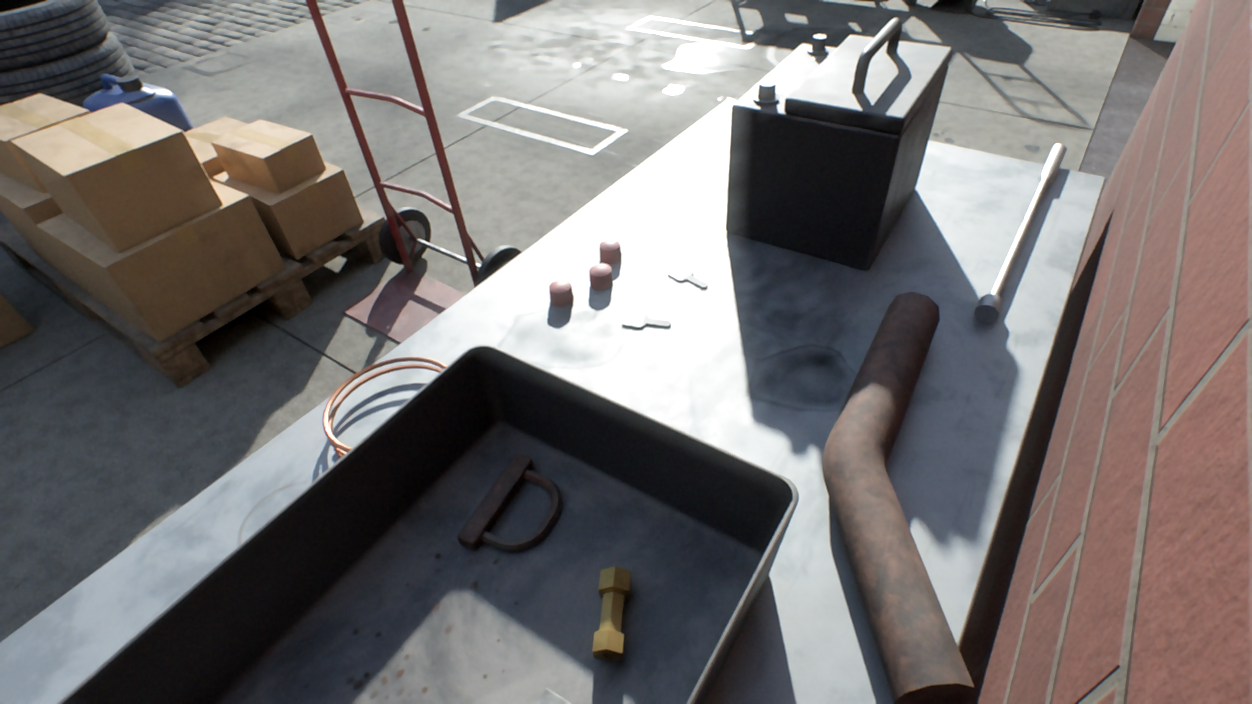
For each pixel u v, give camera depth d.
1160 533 0.234
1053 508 0.428
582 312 0.681
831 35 3.750
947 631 0.383
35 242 1.992
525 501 0.506
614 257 0.738
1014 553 0.497
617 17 4.215
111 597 0.469
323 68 3.782
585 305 0.690
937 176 0.850
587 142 2.883
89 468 1.648
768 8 4.190
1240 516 0.183
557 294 0.679
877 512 0.437
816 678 0.404
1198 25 0.746
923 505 0.491
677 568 0.458
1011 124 2.799
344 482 0.444
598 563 0.464
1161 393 0.302
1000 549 0.570
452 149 2.901
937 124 2.835
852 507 0.447
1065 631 0.294
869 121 0.607
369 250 2.223
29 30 2.347
